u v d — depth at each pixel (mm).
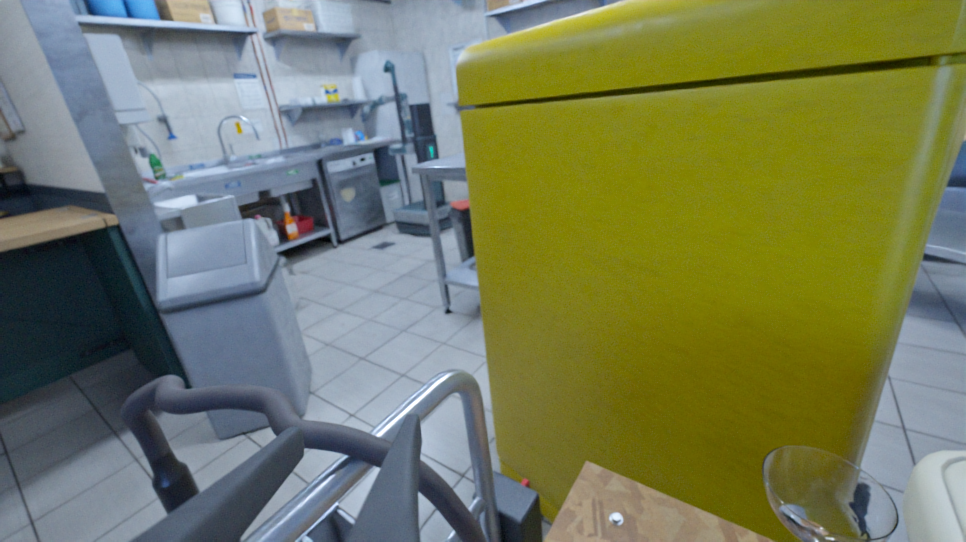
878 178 439
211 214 1942
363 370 2024
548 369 990
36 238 1460
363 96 4398
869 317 480
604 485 508
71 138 1625
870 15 410
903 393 1512
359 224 4159
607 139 683
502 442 1284
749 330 591
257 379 1630
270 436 1666
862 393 510
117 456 1655
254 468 95
